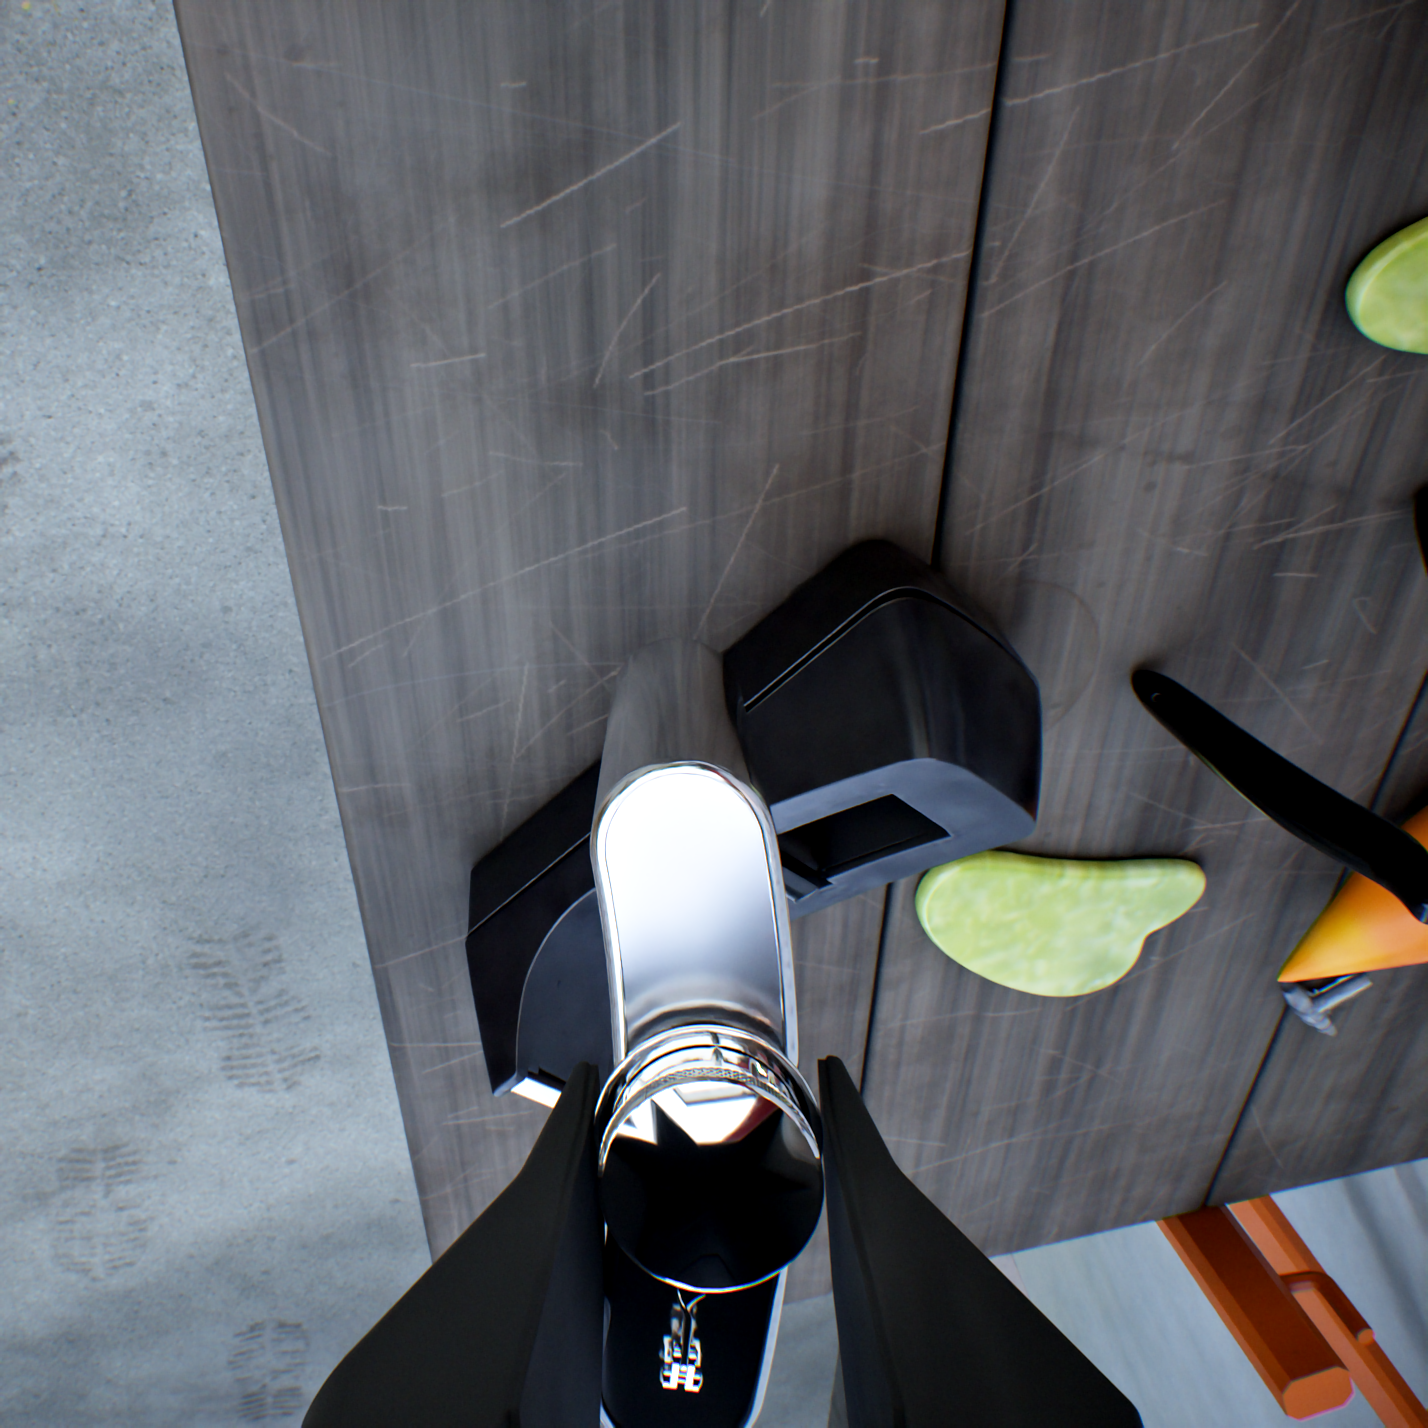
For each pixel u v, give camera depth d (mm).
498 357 358
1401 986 609
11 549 1478
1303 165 364
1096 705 471
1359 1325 645
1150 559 436
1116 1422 167
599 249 345
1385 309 386
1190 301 383
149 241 1309
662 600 413
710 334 364
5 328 1336
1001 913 519
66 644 1561
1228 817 519
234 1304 2429
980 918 519
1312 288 387
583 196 336
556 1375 198
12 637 1543
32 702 1600
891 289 365
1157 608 449
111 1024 1947
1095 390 395
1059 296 375
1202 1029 602
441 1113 546
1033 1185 658
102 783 1688
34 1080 1990
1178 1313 1513
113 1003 1922
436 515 383
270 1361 2565
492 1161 572
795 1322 2821
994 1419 169
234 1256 2341
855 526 409
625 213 340
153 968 1894
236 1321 2463
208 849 1781
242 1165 2193
